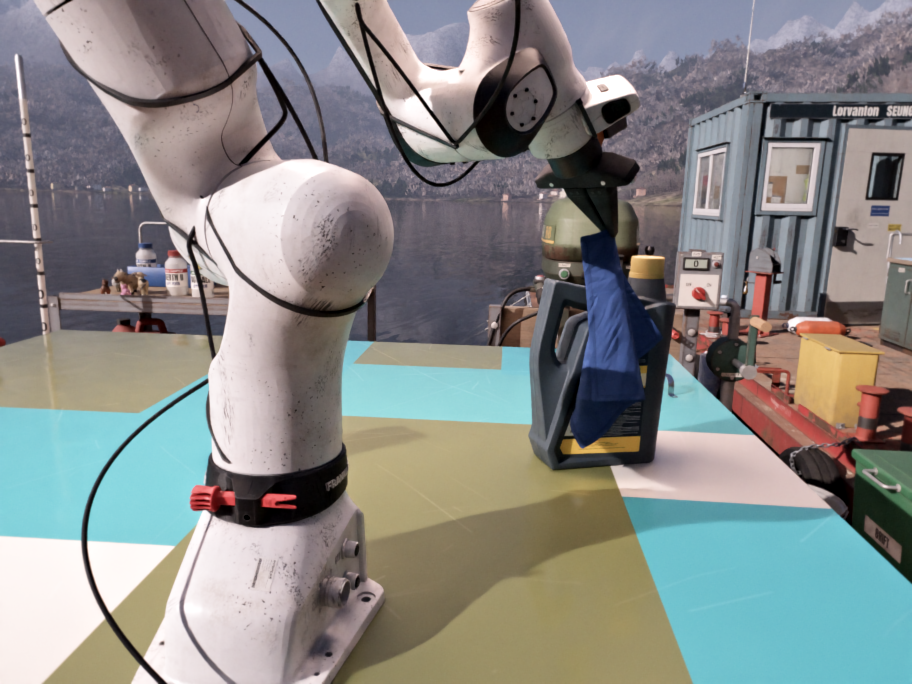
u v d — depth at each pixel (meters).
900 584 0.658
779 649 0.557
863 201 6.922
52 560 0.668
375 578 0.645
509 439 1.028
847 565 0.690
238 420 0.529
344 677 0.513
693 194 9.093
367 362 1.490
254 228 0.458
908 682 0.524
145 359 1.476
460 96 0.652
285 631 0.488
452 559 0.682
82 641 0.549
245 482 0.530
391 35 0.682
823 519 0.789
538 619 0.588
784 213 7.295
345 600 0.542
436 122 0.657
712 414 1.173
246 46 0.478
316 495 0.546
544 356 0.893
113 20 0.416
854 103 7.055
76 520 0.749
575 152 0.763
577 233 2.023
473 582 0.642
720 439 1.049
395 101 0.713
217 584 0.499
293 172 0.461
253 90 0.510
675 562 0.686
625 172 0.762
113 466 0.897
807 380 4.161
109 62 0.430
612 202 0.817
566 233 2.037
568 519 0.773
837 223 6.919
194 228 0.524
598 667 0.530
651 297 0.909
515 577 0.652
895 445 3.613
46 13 0.435
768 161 7.213
